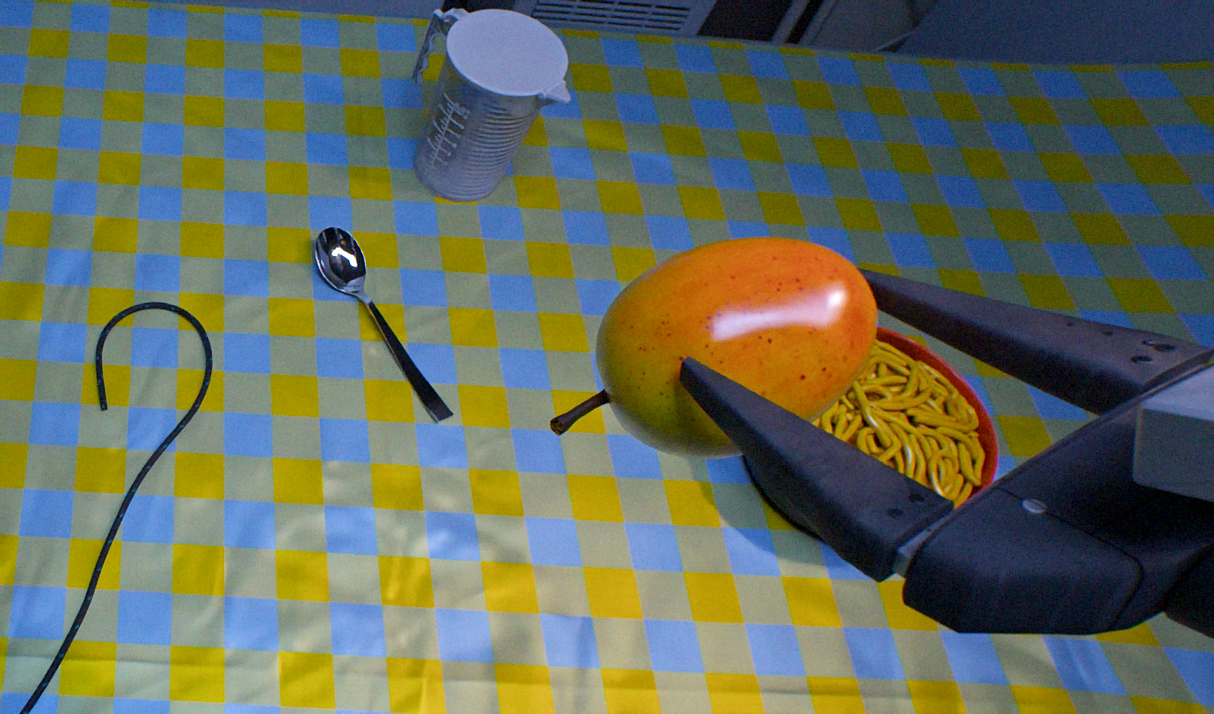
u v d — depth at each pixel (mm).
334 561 780
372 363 867
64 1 1060
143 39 1039
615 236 946
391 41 1055
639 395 431
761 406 380
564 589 779
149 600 758
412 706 731
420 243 931
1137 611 310
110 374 850
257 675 736
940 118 1044
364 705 729
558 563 789
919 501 332
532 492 816
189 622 752
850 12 1837
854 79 1064
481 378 865
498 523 802
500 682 742
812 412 417
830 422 777
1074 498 316
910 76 1072
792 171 996
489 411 850
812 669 757
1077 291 943
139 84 1009
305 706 727
